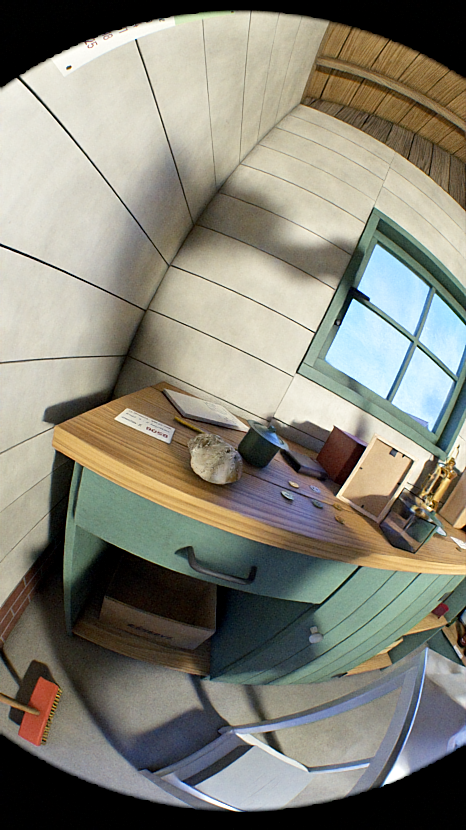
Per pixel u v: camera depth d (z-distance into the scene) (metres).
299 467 0.584
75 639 0.473
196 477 0.334
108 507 0.315
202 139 0.350
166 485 0.283
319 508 0.415
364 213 0.685
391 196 0.657
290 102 0.446
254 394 0.833
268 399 0.838
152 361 0.796
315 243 0.720
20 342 0.289
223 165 0.546
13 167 0.086
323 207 0.684
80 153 0.155
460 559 0.407
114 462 0.274
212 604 0.696
